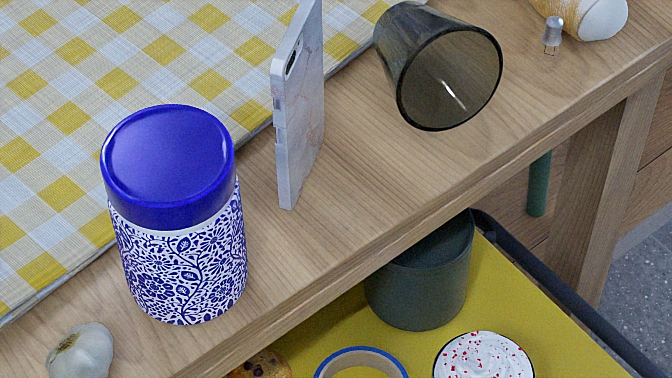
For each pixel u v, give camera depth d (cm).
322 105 95.7
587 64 104.0
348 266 93.7
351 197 95.9
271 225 94.4
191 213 79.3
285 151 88.8
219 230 82.2
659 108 200.2
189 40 104.2
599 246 147.0
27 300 89.3
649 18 107.2
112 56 103.3
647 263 182.5
